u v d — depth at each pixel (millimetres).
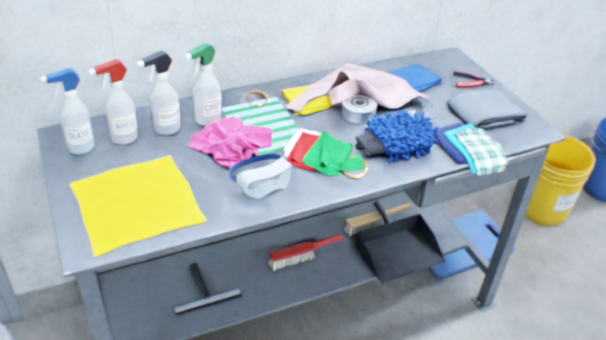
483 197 3158
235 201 1720
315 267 2465
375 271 2442
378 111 2096
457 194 2005
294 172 1828
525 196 2210
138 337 2161
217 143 1849
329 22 2201
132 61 1973
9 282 2282
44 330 2395
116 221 1632
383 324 2520
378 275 2426
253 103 2093
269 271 2437
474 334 2495
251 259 2481
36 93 1893
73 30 1826
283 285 2386
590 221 3051
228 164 1825
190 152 1877
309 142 1902
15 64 1807
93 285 1594
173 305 2282
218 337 2431
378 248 2557
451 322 2539
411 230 2646
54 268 2342
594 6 2738
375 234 2579
